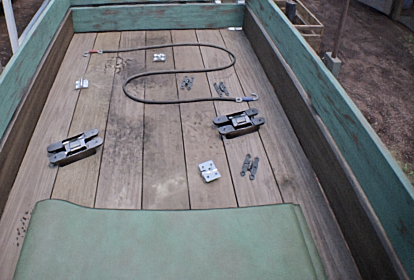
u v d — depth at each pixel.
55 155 0.819
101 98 1.056
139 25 1.440
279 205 0.694
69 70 1.205
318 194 0.710
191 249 0.627
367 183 0.538
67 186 0.771
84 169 0.815
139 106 1.015
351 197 0.590
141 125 0.942
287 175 0.765
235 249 0.619
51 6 1.121
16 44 2.049
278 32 1.000
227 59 1.225
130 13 1.414
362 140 0.559
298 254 0.593
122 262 0.610
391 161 0.480
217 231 0.655
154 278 0.582
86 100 1.050
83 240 0.649
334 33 2.600
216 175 0.762
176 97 1.045
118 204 0.727
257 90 1.057
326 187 0.696
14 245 0.641
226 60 1.219
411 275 0.404
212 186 0.756
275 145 0.851
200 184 0.763
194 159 0.828
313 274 0.556
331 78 0.688
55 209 0.682
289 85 0.923
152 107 1.008
